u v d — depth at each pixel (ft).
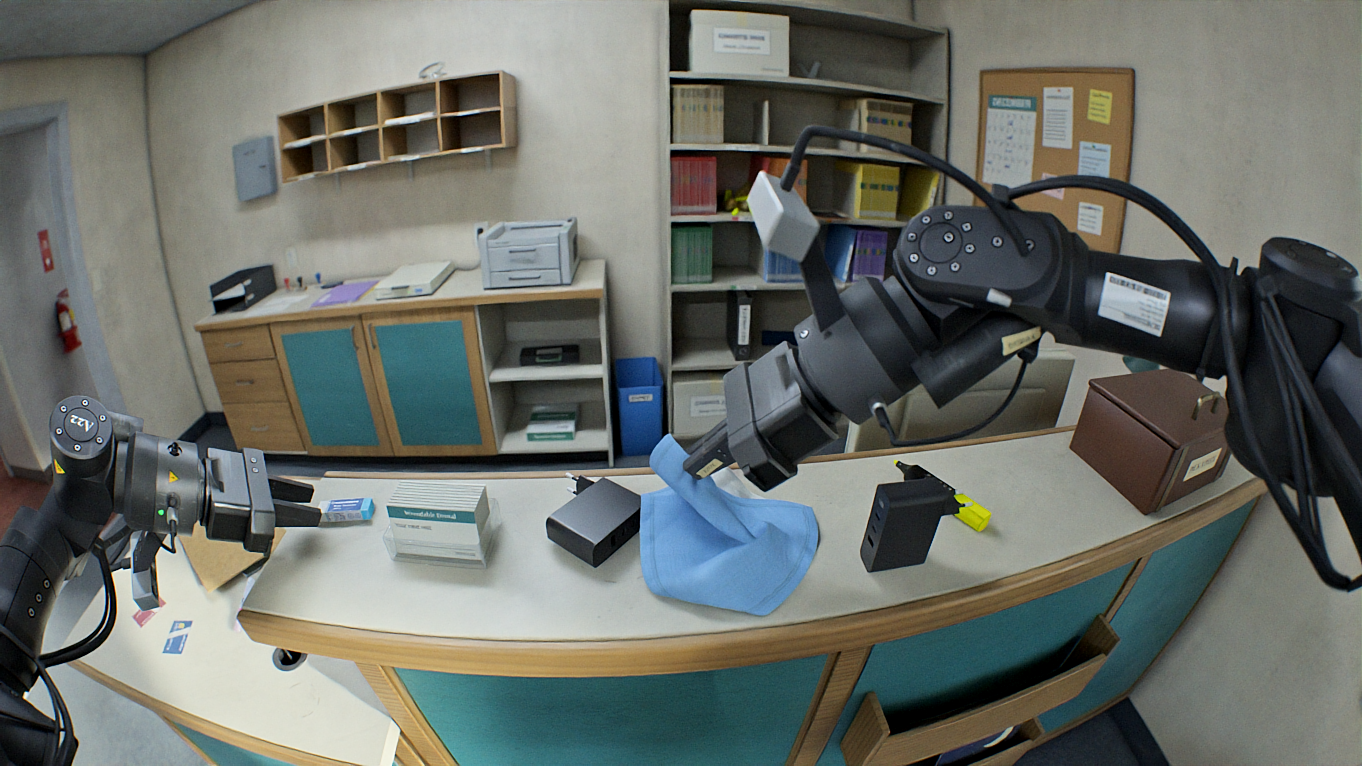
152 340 6.965
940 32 5.860
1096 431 1.736
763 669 1.827
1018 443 1.985
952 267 0.963
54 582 0.589
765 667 1.822
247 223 7.245
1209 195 2.545
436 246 7.858
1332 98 0.995
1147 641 2.578
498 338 8.014
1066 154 4.263
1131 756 2.773
